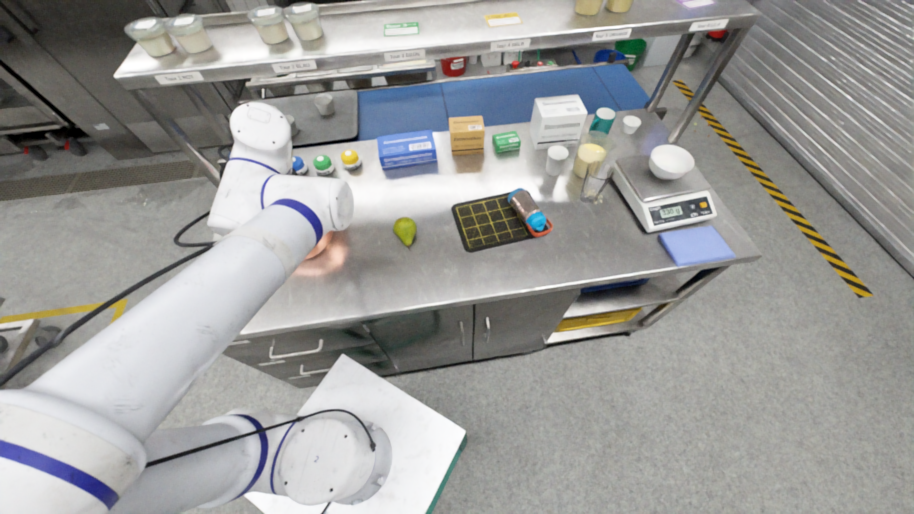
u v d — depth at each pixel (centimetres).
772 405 165.5
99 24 194.4
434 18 96.8
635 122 138.4
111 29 197.2
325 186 60.1
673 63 127.1
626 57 309.5
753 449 155.8
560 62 333.4
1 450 22.0
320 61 88.2
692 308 193.2
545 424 162.8
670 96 300.6
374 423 95.5
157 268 214.0
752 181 244.5
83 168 264.4
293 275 105.5
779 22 253.2
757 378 172.3
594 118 132.6
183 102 238.3
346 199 63.9
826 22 225.2
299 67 88.6
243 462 61.8
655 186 111.9
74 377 27.3
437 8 100.1
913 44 187.5
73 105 228.8
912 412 162.8
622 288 142.6
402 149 126.1
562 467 153.4
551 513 144.6
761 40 267.9
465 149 131.0
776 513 143.2
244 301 40.7
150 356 30.9
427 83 166.5
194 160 107.7
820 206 231.1
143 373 30.0
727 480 149.7
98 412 26.4
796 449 155.5
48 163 268.2
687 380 172.4
